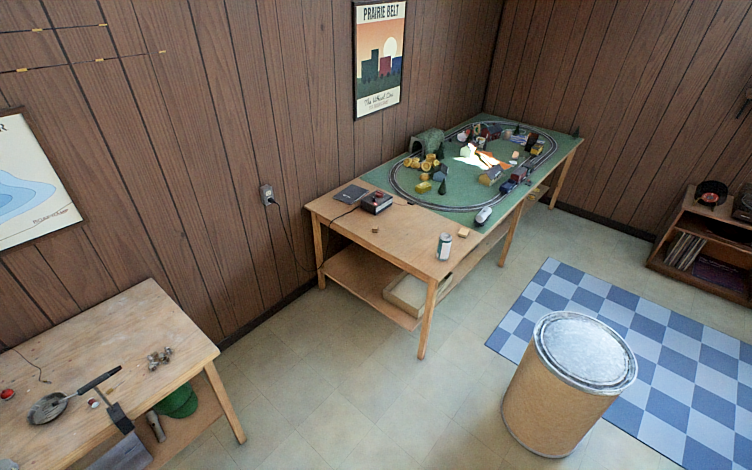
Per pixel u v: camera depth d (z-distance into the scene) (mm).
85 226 1434
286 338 2405
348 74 2161
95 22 1205
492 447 1888
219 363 2250
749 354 2359
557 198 3687
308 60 1905
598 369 1530
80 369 1331
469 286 2816
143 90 1392
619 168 3199
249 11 1571
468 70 3236
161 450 1667
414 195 2424
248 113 1769
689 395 2127
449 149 3021
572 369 1528
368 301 2385
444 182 2388
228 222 1947
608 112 3063
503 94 3570
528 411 1767
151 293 1634
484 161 2827
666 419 2013
